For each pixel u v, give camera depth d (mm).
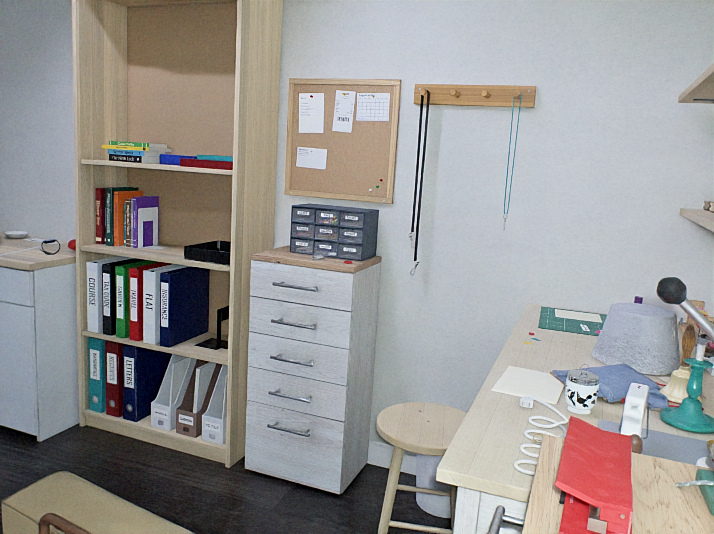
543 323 1856
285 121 2404
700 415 1146
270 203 2419
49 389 2486
